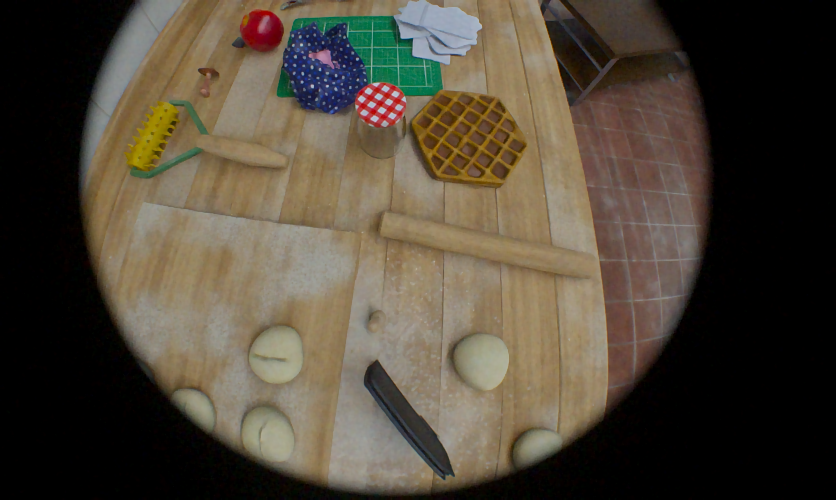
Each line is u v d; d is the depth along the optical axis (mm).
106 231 372
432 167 411
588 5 1375
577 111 1616
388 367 322
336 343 309
